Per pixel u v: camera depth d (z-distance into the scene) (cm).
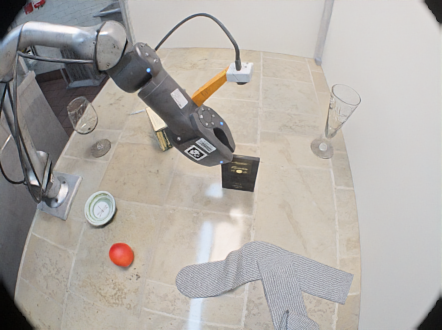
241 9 82.0
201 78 84.6
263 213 53.6
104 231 50.1
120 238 49.4
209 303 41.4
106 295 40.7
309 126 69.9
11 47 18.9
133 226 51.4
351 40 57.8
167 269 45.7
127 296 41.2
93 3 154.2
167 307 40.5
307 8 76.0
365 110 52.3
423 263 22.8
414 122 30.9
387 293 30.0
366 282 39.3
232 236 50.4
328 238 49.1
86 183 58.1
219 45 98.6
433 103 24.7
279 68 89.3
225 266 45.2
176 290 43.0
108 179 59.0
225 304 41.3
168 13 85.9
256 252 47.6
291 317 36.4
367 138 51.0
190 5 82.3
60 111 192.5
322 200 55.0
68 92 211.7
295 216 52.9
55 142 104.7
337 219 51.8
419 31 24.6
